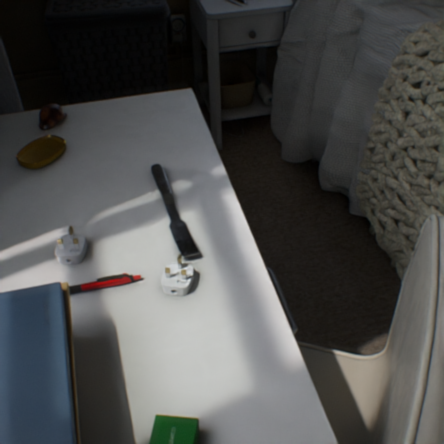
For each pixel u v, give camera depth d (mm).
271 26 2257
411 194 1542
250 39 2270
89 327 822
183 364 772
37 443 579
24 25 2474
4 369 645
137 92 2343
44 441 580
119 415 719
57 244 922
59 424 594
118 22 2127
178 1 2557
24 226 983
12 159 1128
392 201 1621
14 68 2574
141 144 1153
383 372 1033
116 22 2126
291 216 2197
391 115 1600
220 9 2193
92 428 707
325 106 2042
